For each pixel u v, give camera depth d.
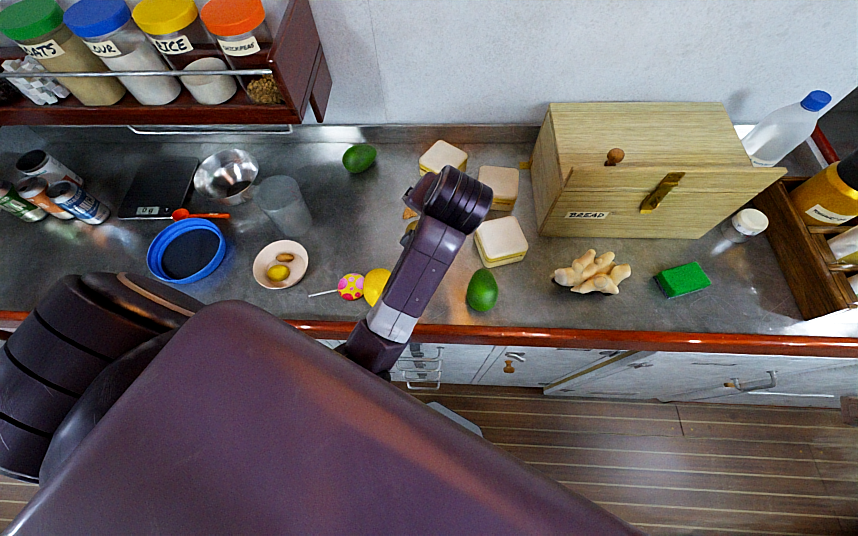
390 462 0.099
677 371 0.932
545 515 0.094
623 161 0.690
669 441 1.446
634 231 0.794
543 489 0.100
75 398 0.160
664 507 1.348
